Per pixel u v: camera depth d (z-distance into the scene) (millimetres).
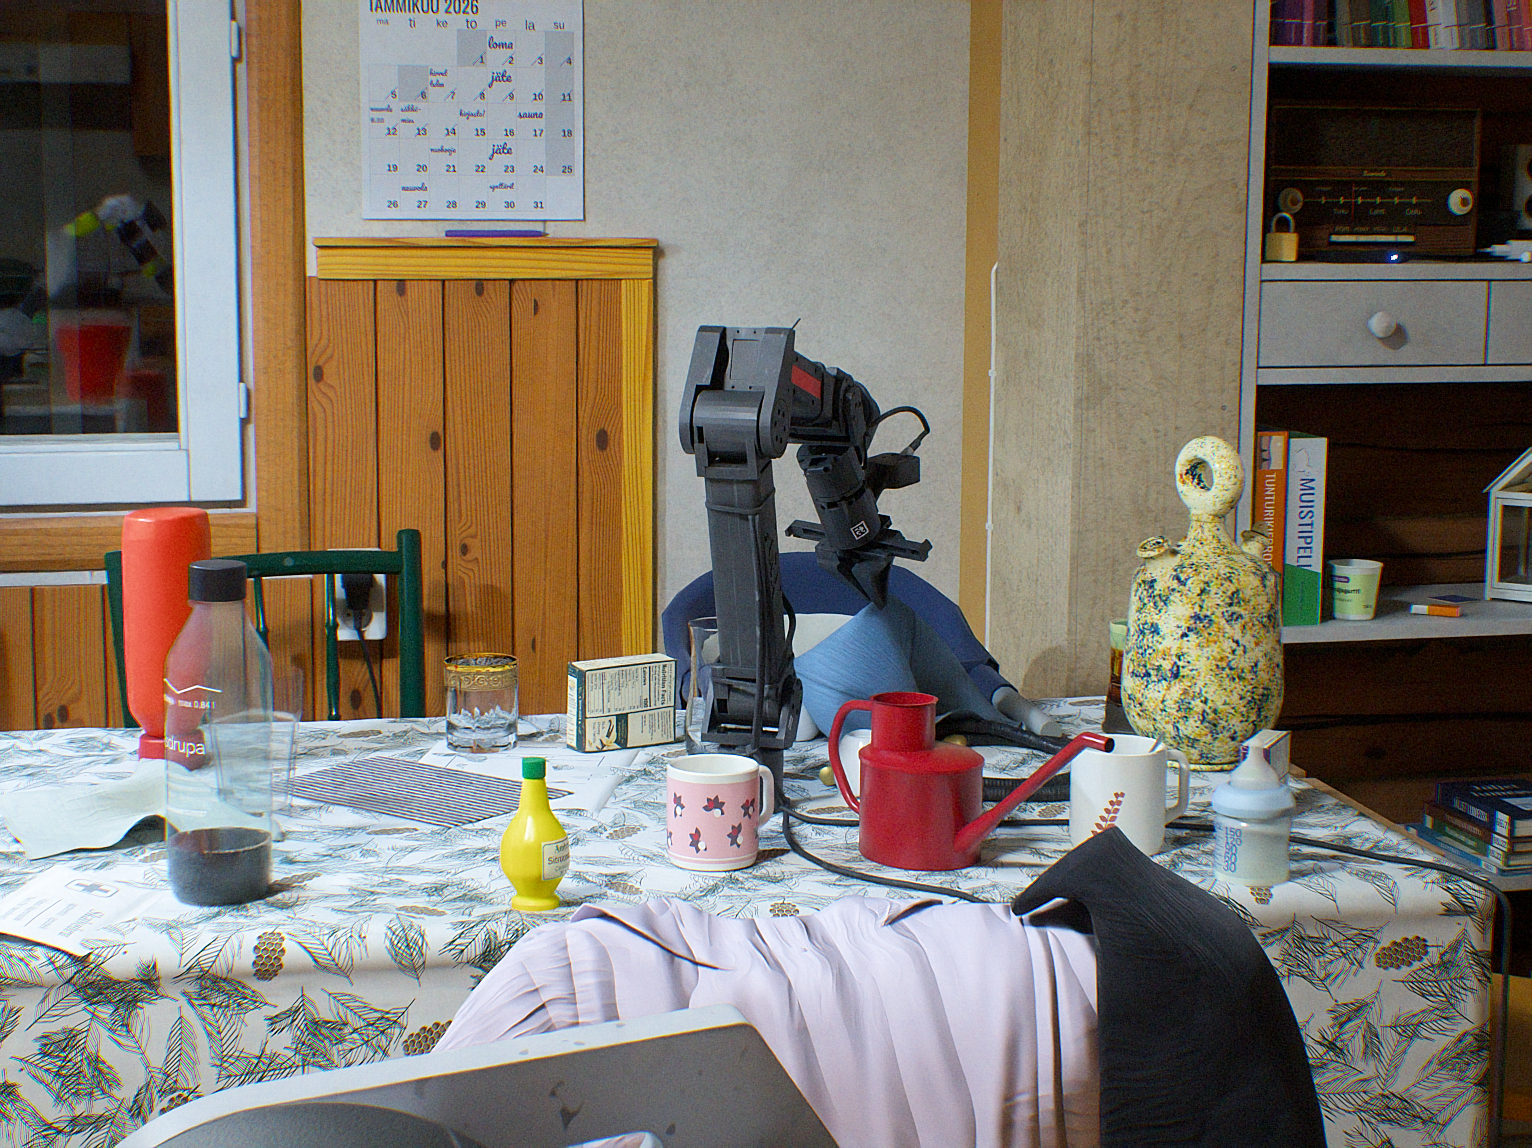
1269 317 3251
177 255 3327
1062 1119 1477
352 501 3429
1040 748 2643
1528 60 3284
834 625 3104
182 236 3325
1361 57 3228
